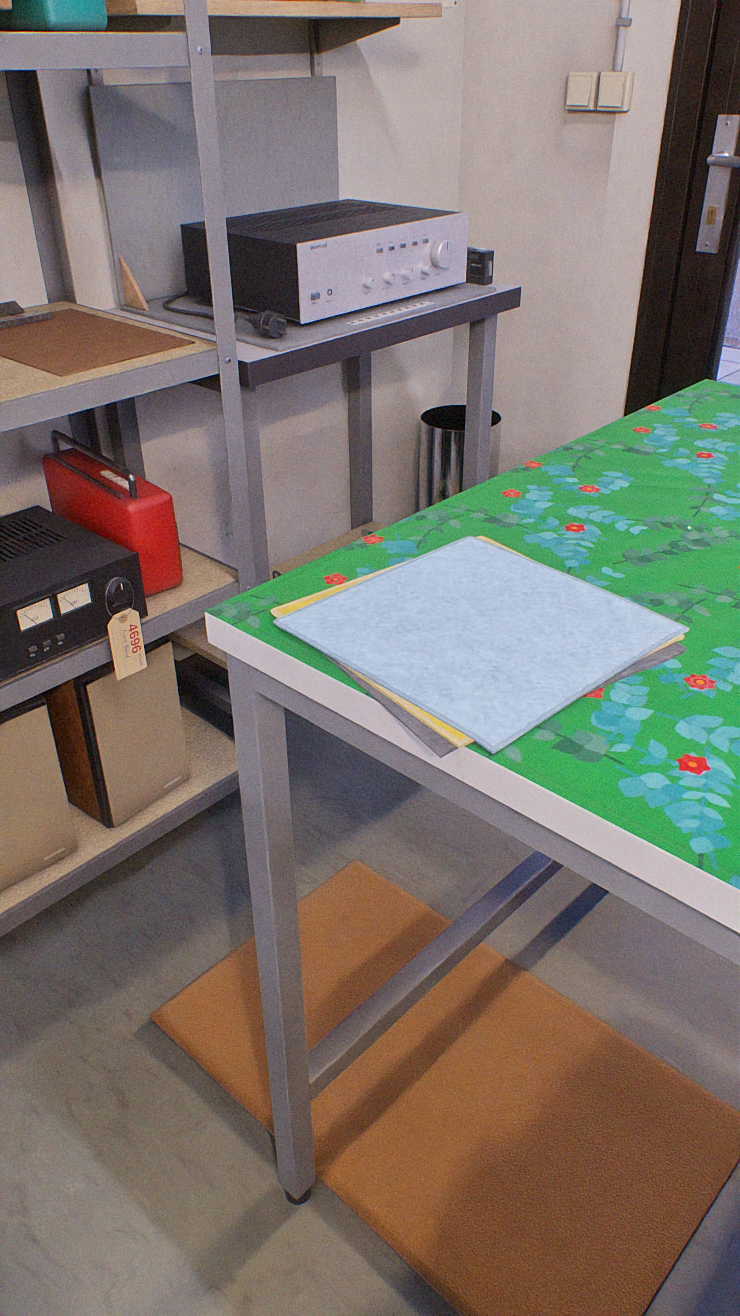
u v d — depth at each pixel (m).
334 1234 1.237
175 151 1.742
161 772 1.733
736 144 1.900
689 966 1.584
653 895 0.612
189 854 1.809
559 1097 1.381
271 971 1.038
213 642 0.835
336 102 1.960
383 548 0.924
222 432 2.080
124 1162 1.319
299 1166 1.223
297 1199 1.251
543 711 0.687
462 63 2.215
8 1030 1.495
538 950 1.612
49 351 1.421
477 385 2.023
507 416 2.509
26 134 1.574
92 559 1.450
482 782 0.666
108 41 1.170
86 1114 1.377
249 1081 1.398
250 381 1.503
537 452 2.490
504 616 0.799
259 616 0.817
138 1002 1.534
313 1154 1.239
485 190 2.300
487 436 2.094
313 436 2.284
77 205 1.677
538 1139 1.330
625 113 2.016
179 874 1.766
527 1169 1.295
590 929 1.649
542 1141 1.327
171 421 1.974
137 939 1.640
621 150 2.050
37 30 1.215
